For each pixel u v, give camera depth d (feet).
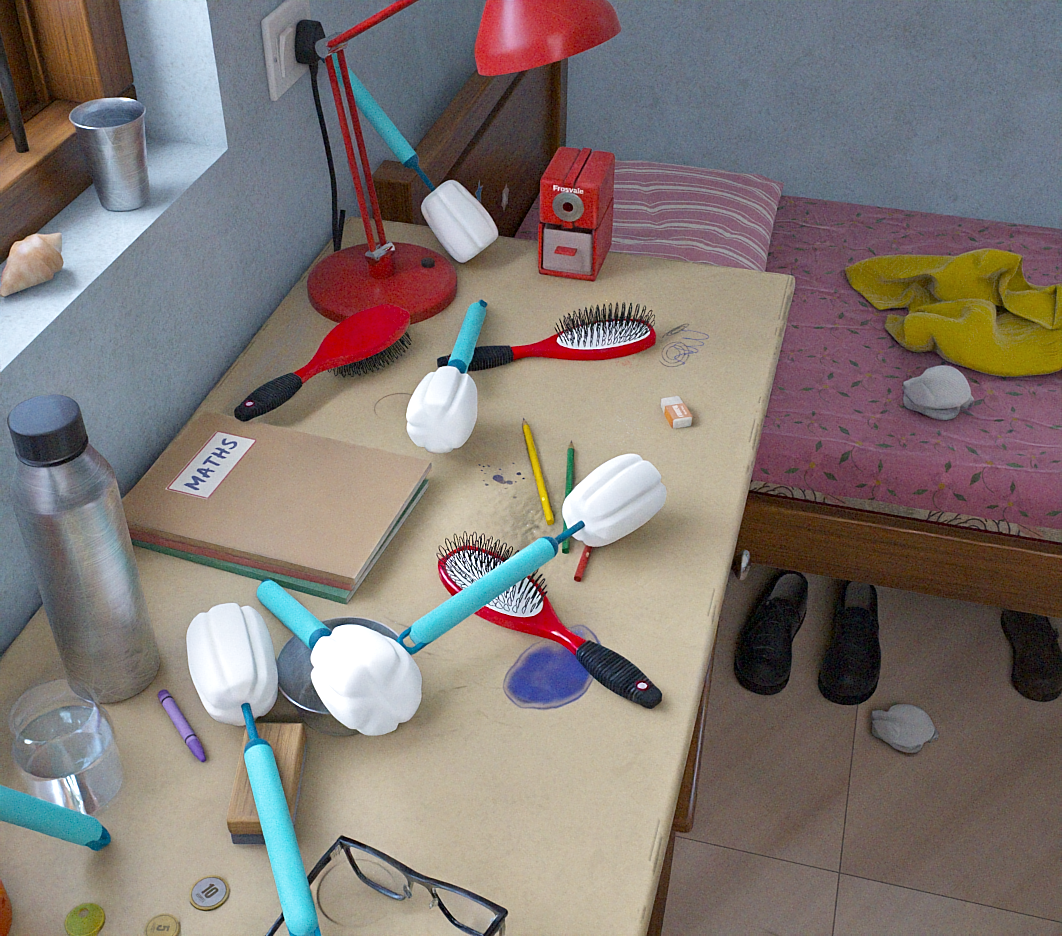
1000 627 7.115
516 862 3.080
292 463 4.097
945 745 6.495
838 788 6.294
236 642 3.275
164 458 4.116
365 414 4.427
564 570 3.842
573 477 4.171
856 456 5.941
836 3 7.346
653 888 3.038
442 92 6.584
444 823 3.163
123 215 4.115
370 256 4.912
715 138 8.007
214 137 4.467
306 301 4.975
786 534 6.167
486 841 3.124
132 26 4.294
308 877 2.930
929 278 6.839
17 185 3.886
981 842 6.061
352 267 5.035
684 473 4.186
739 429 4.364
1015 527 5.918
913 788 6.295
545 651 3.593
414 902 2.998
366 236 4.887
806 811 6.192
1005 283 6.486
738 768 6.385
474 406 4.124
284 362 4.658
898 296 6.894
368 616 3.697
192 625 3.361
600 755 3.321
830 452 5.964
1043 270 7.178
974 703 6.703
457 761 3.306
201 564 3.861
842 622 6.749
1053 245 7.369
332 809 3.194
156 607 3.724
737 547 6.292
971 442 6.003
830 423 6.113
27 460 3.015
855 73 7.551
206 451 4.143
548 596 3.759
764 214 7.120
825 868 5.954
